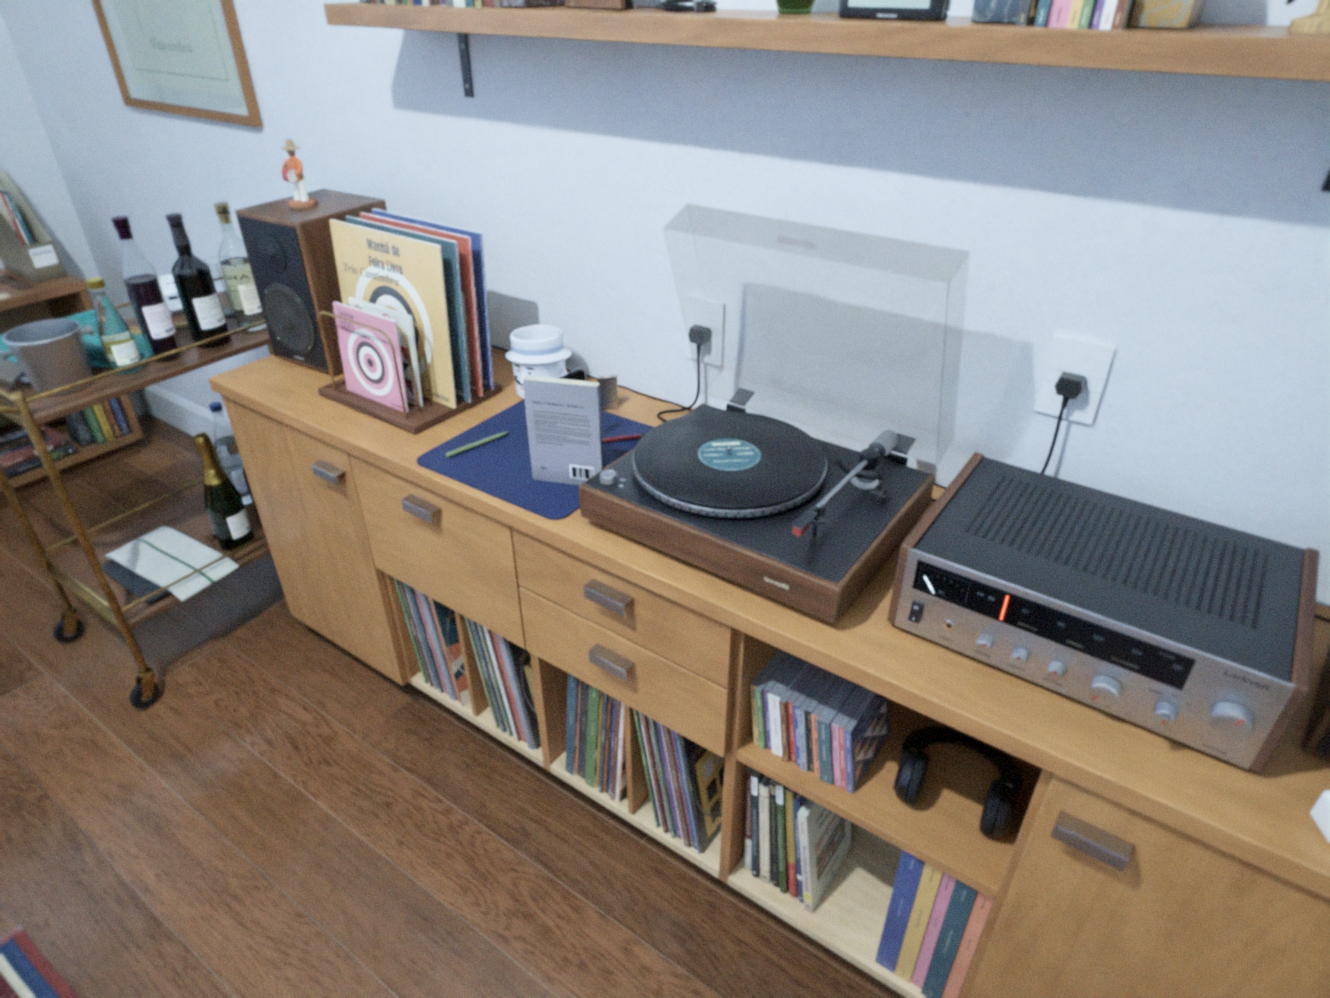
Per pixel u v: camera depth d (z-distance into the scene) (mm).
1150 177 1056
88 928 1573
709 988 1478
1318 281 1004
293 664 2163
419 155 1814
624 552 1265
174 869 1675
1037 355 1236
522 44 1527
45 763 1898
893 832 1214
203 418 3076
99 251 2995
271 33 1920
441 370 1612
